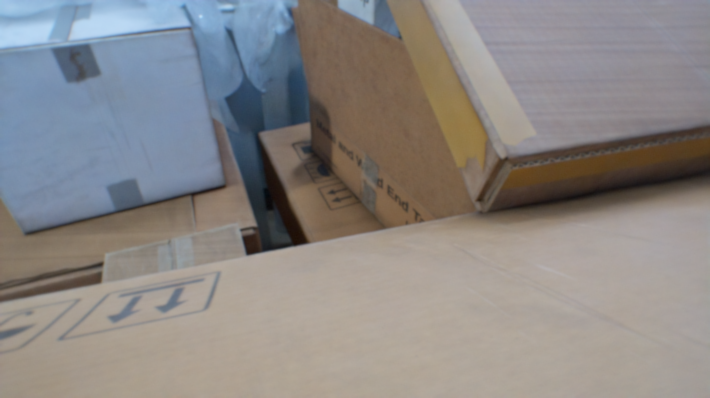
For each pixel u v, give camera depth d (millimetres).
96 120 636
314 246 288
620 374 104
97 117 634
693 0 362
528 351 121
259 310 187
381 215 817
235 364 140
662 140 284
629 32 337
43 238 679
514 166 269
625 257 184
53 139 623
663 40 332
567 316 138
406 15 396
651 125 281
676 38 334
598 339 121
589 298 148
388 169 731
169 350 159
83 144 646
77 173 666
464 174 327
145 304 222
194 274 263
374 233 300
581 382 103
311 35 804
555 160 272
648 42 330
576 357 114
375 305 172
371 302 176
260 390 123
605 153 277
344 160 887
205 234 653
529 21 341
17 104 579
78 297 249
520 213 295
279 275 234
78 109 617
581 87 299
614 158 284
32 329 209
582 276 170
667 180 333
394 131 670
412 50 395
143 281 263
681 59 320
